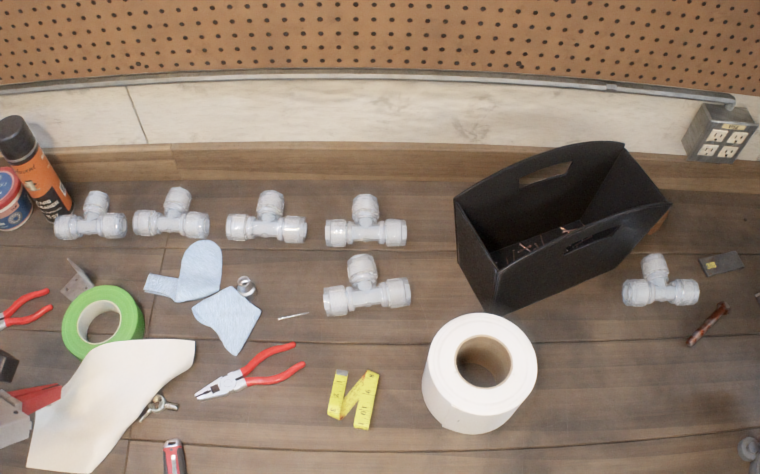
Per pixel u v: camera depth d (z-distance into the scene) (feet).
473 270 2.932
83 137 3.254
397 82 2.968
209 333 2.967
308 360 2.902
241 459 2.605
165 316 3.013
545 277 2.808
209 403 2.755
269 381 2.796
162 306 3.046
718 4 2.348
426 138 3.328
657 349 2.955
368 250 3.285
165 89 2.967
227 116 3.160
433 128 3.258
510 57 2.711
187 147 3.301
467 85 2.979
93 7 2.395
